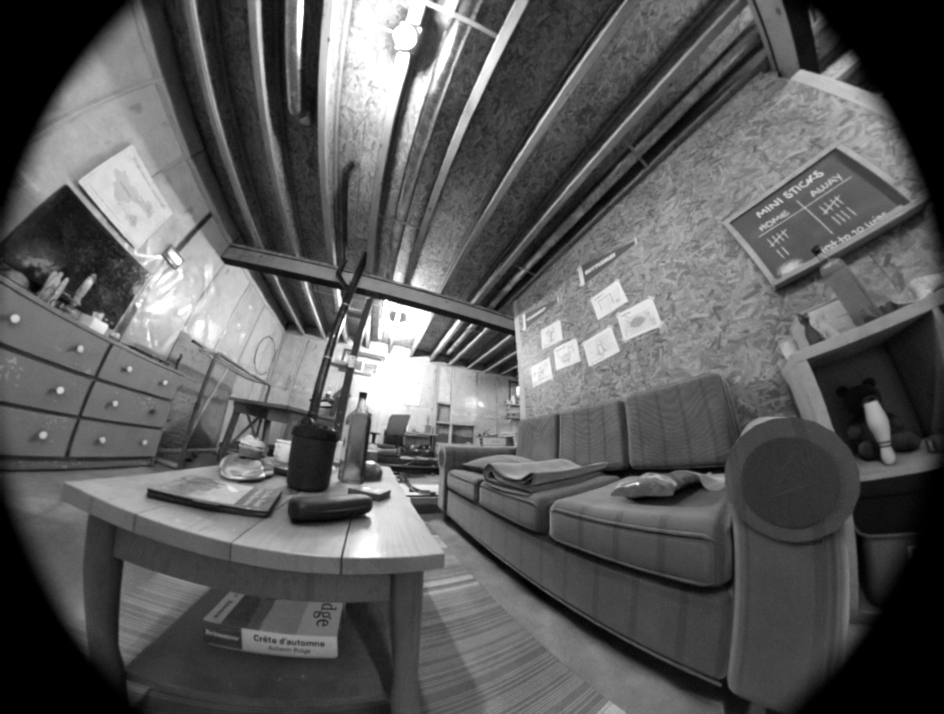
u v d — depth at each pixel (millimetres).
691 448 611
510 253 2167
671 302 973
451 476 1321
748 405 548
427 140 1123
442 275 2674
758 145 413
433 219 1926
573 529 463
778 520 117
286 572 159
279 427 2991
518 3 392
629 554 312
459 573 691
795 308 398
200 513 145
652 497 428
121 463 460
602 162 1261
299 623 187
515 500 717
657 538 279
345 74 752
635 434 867
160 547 89
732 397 579
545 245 1932
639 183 1177
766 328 511
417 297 2506
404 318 3634
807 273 339
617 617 267
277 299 3024
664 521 291
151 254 753
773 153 361
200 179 953
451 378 4917
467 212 1850
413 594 199
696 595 174
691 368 829
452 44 595
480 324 2877
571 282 1823
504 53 704
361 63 711
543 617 418
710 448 540
